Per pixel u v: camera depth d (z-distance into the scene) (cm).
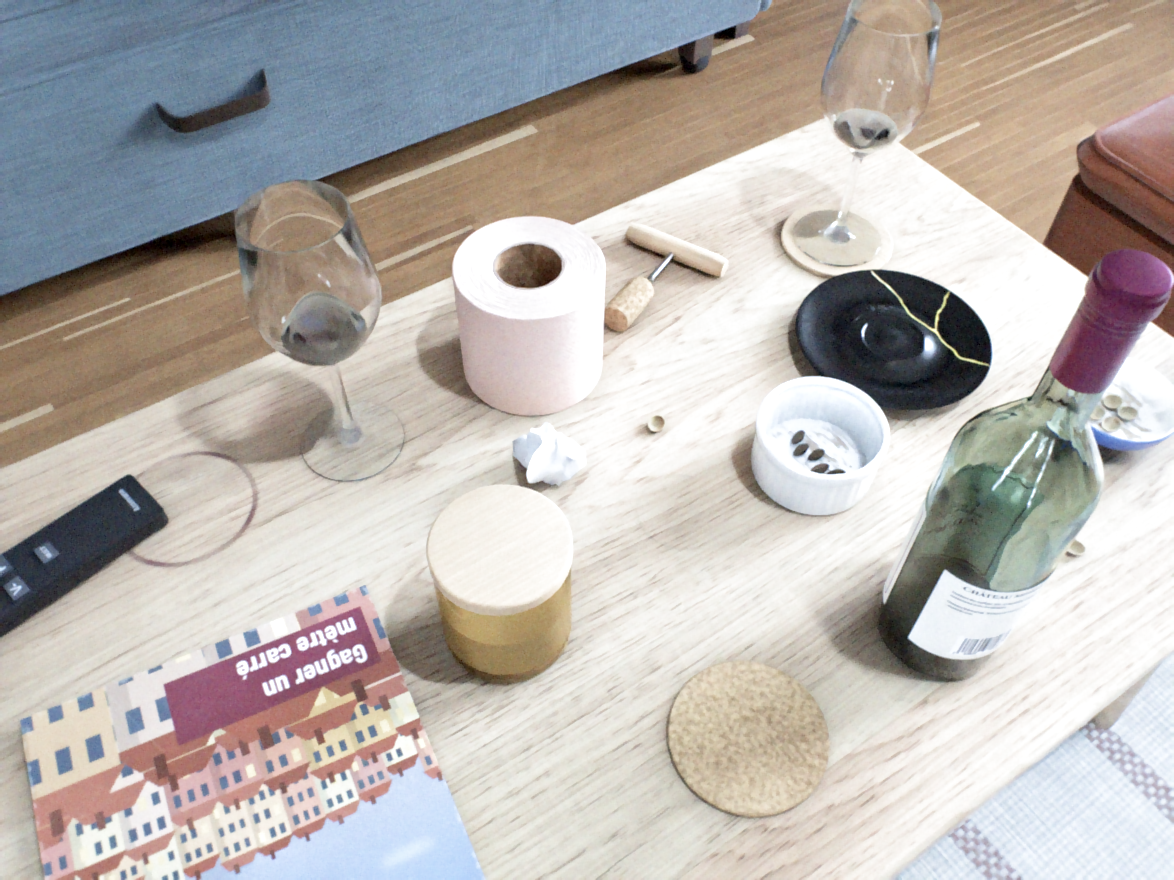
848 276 83.6
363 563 67.9
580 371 74.2
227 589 66.5
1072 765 103.4
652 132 169.3
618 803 58.3
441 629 64.9
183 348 137.6
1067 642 65.1
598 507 70.9
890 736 61.0
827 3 195.8
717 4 169.0
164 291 144.3
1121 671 63.9
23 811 57.5
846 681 63.2
